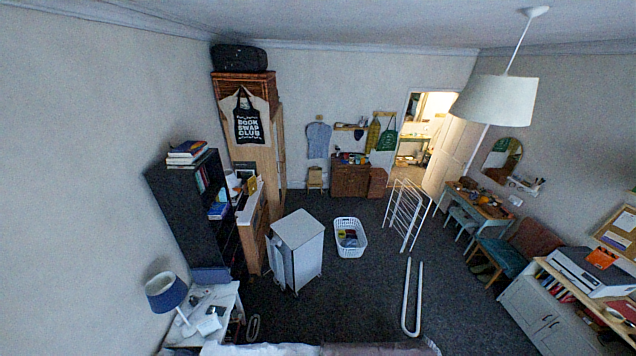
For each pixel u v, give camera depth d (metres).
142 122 1.209
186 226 1.404
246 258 2.323
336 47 2.949
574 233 2.000
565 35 1.538
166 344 1.353
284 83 3.180
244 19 1.370
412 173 4.993
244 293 2.260
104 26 0.981
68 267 0.834
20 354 0.694
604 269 1.649
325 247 2.935
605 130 1.794
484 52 2.992
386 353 1.418
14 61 0.679
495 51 2.813
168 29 1.418
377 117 3.548
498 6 0.859
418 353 1.426
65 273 0.823
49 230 0.772
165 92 1.407
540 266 2.008
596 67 1.850
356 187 3.844
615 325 1.455
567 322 1.714
